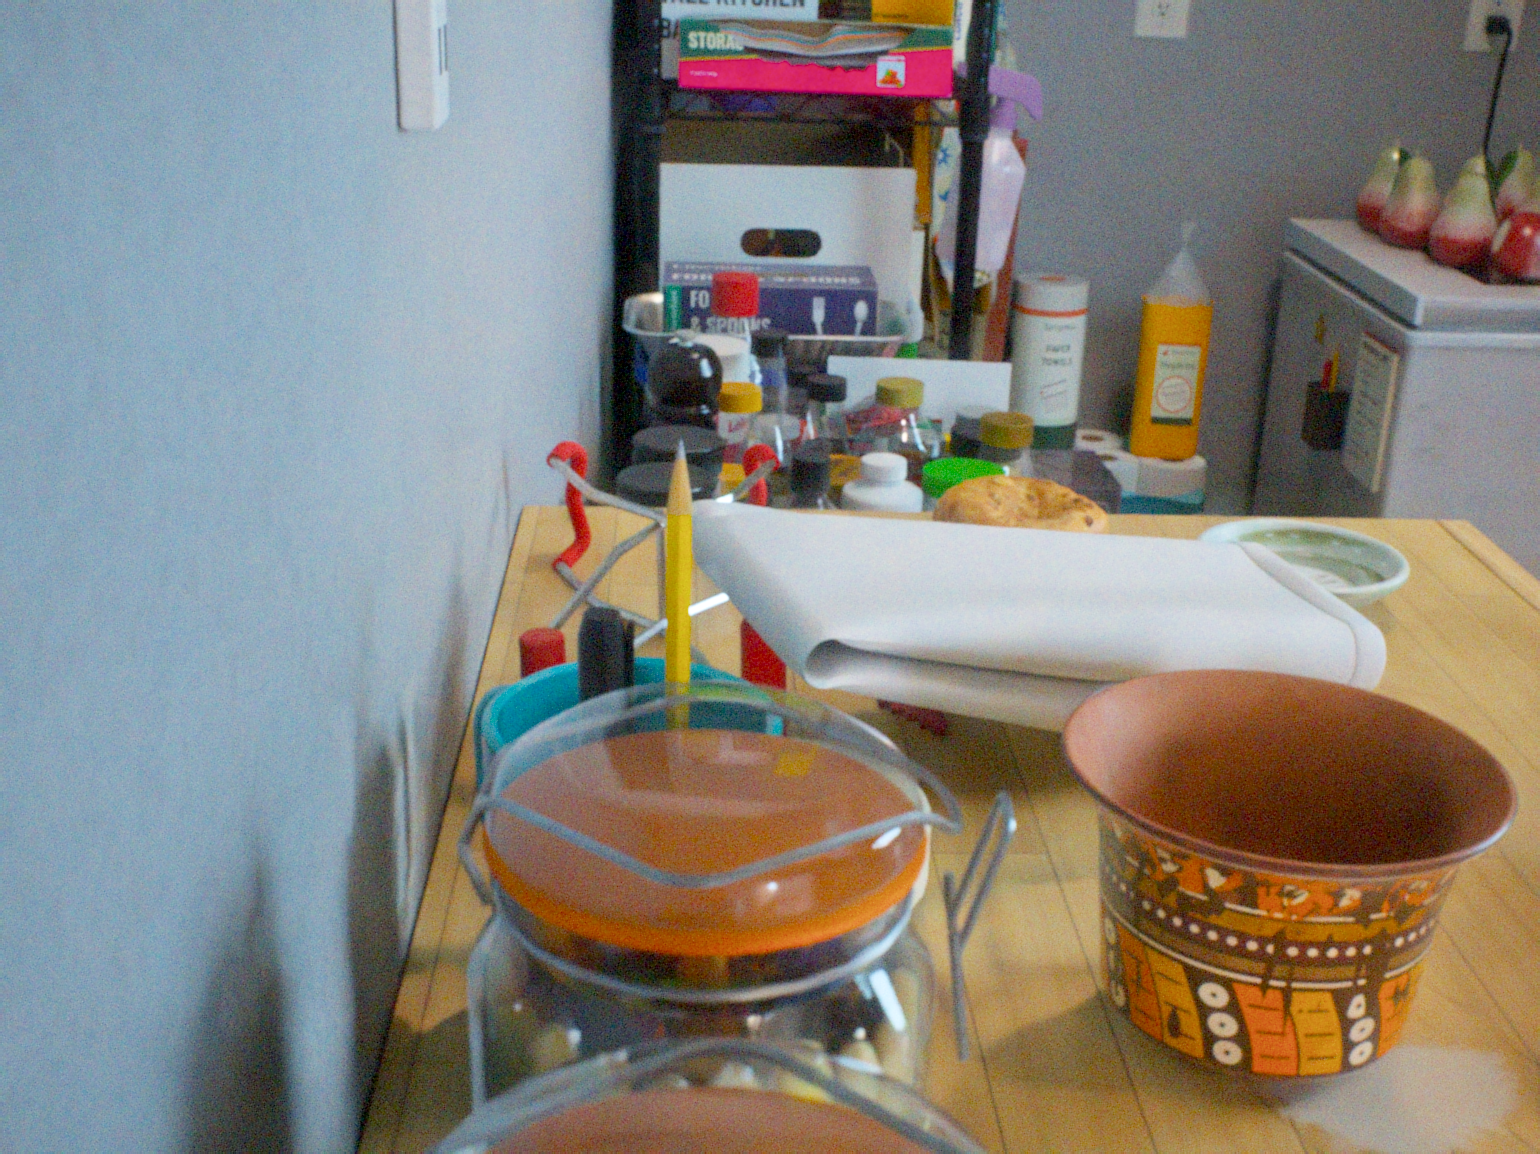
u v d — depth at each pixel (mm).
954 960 355
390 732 531
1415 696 767
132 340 277
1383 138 3054
